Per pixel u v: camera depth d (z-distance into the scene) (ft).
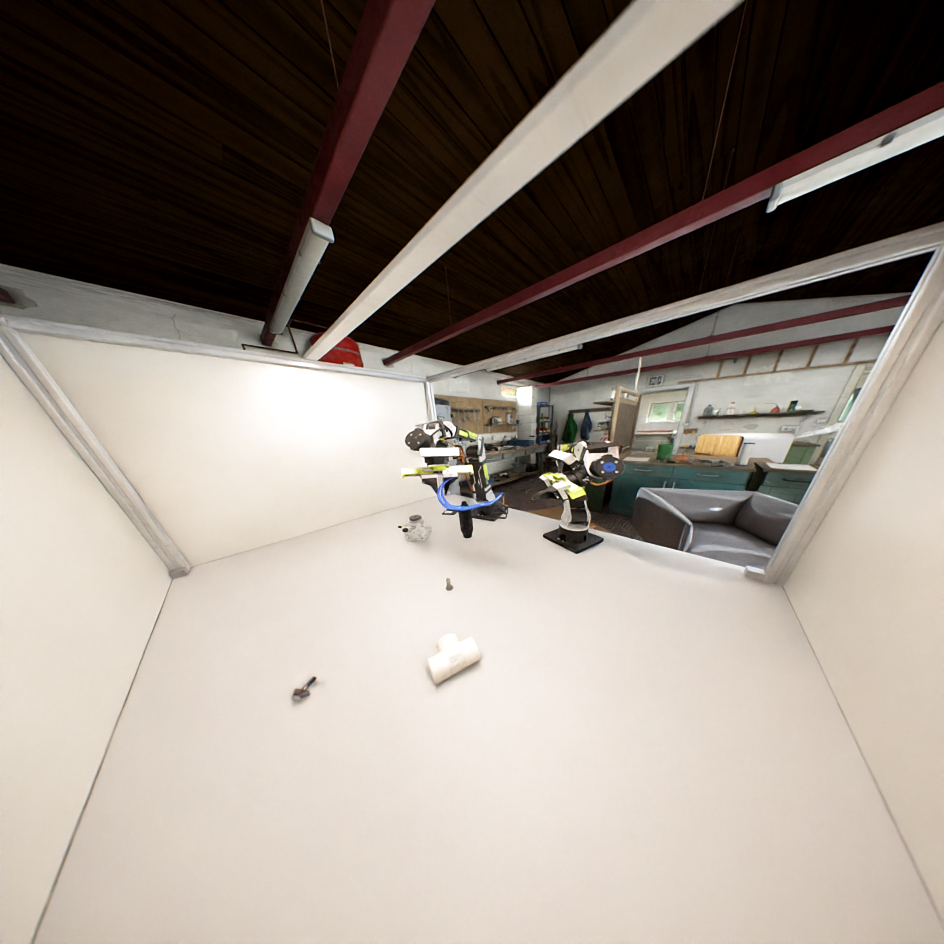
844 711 0.986
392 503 3.786
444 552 2.399
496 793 0.810
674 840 0.706
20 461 1.228
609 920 0.597
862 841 0.693
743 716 0.992
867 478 1.239
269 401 2.460
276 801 0.811
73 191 3.191
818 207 5.514
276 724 1.027
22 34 2.171
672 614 1.526
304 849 0.716
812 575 1.444
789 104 3.844
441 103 3.086
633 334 11.579
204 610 1.722
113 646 1.225
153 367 1.910
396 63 1.518
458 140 3.467
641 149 4.043
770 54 3.256
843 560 1.235
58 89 2.464
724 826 0.727
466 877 0.661
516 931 0.588
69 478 1.506
